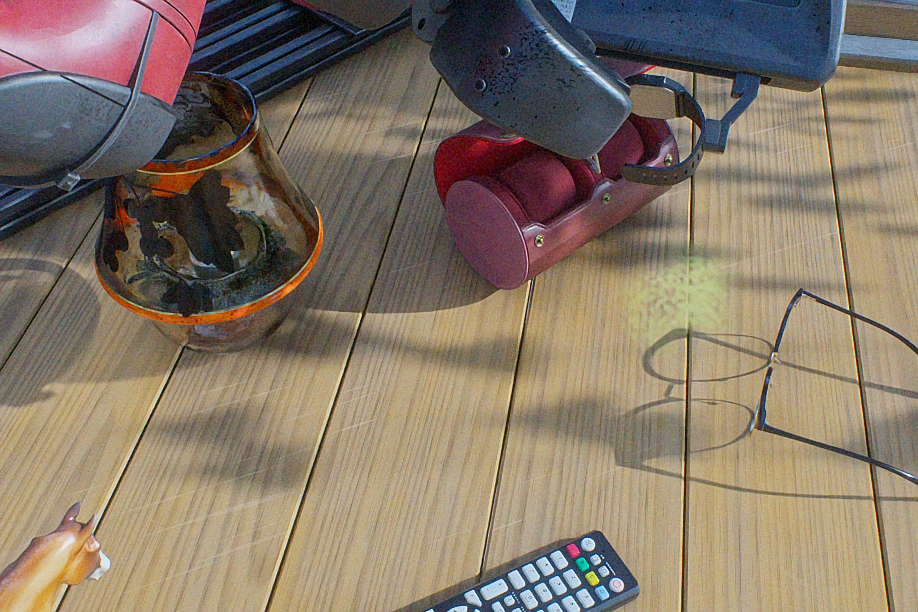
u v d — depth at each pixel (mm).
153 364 765
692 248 860
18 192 856
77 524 501
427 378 758
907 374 763
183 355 772
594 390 751
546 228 771
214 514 675
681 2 580
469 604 611
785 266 844
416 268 840
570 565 634
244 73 984
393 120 982
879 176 927
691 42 580
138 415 732
